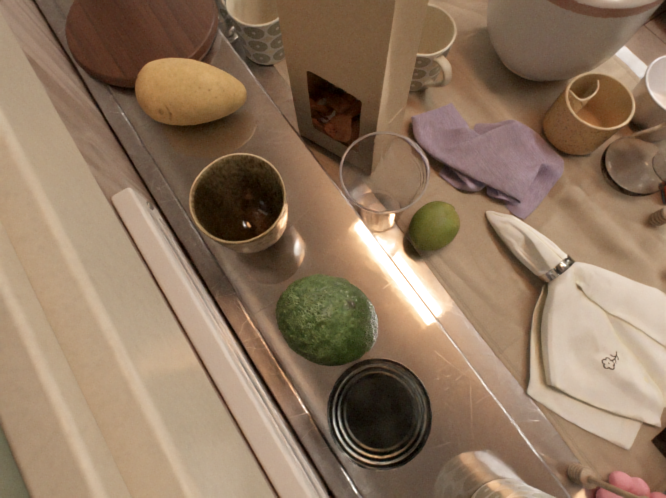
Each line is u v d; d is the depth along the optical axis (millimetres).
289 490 215
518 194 511
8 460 121
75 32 447
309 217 400
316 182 411
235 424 227
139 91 382
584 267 467
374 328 317
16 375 116
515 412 459
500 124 553
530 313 491
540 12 460
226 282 382
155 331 167
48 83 309
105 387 127
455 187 540
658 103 508
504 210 530
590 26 449
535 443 450
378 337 366
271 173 335
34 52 329
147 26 449
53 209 148
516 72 585
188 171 415
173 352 171
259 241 319
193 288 255
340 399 323
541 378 466
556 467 443
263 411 229
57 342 130
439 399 351
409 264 510
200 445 141
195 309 243
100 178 280
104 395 127
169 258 253
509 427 344
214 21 454
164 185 411
